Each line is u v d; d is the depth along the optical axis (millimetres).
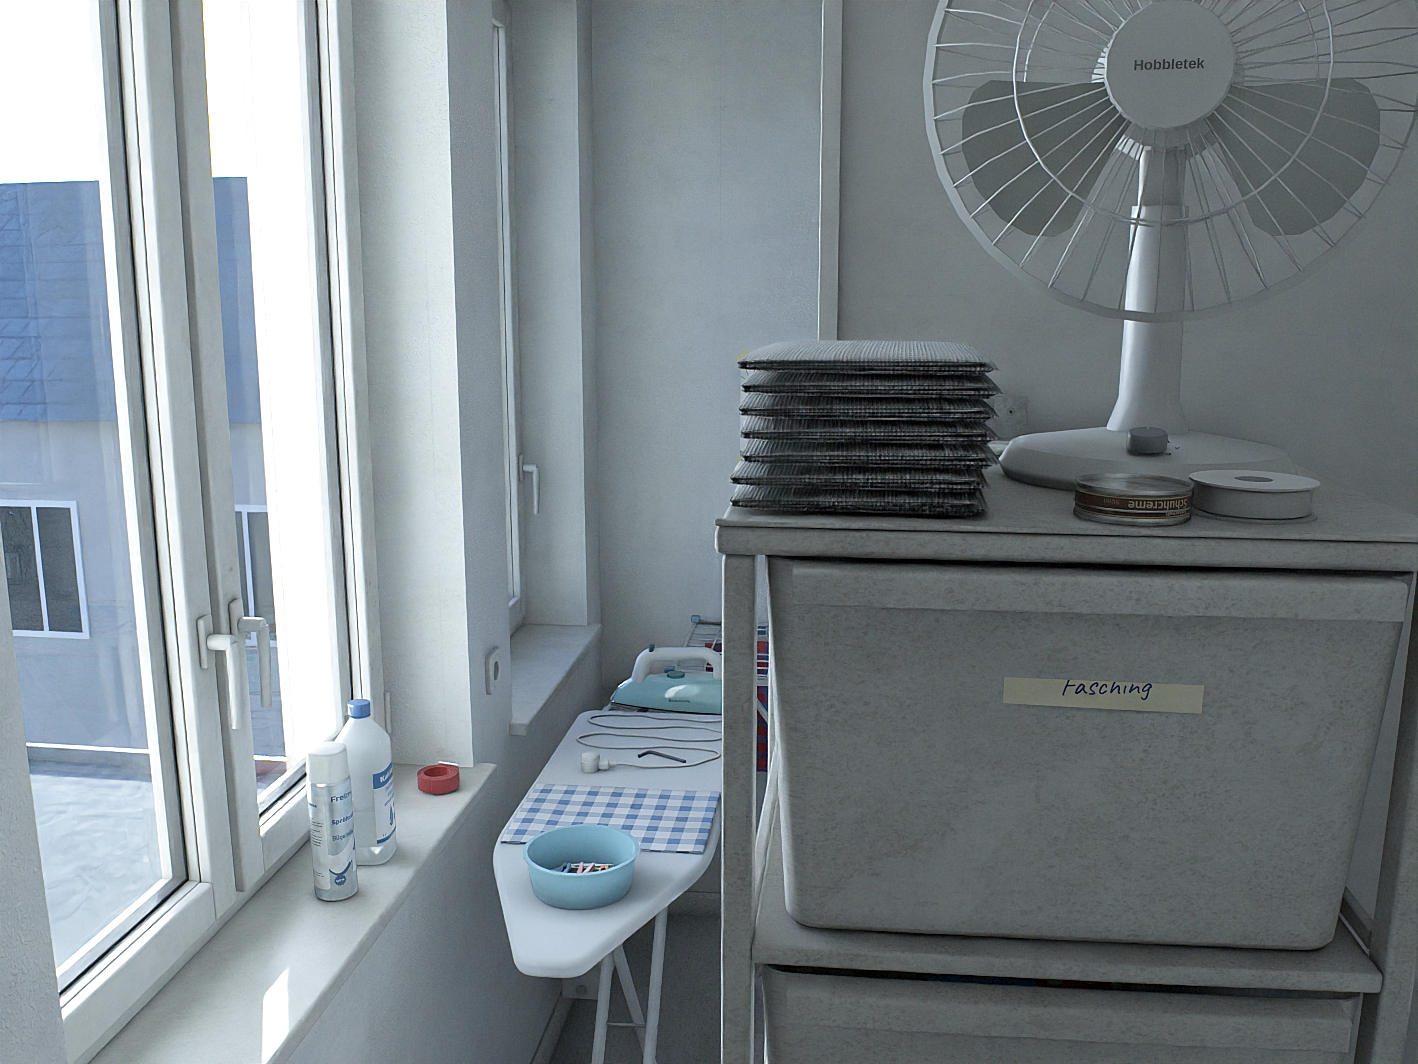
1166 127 812
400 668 2385
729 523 756
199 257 1651
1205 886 791
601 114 3308
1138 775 777
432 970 2191
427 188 2201
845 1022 797
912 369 772
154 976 1575
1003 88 866
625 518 3517
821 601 745
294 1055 1640
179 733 1684
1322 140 825
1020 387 1178
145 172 1537
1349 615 711
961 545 743
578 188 3176
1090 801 785
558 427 3303
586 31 3206
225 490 1740
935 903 815
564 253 3212
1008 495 868
